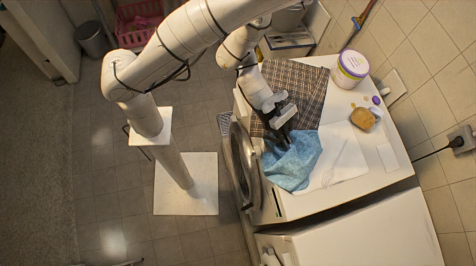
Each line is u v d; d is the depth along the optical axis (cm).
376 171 78.7
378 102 88.1
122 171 171.7
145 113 62.0
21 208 152.6
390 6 82.5
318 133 82.3
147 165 175.0
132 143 74.7
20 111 183.5
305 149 75.1
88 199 161.5
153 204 164.7
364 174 78.1
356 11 103.6
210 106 196.6
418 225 71.8
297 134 75.8
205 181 172.5
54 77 196.7
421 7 68.5
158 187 168.3
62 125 181.6
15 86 193.2
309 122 83.4
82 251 147.0
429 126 79.1
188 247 155.5
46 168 166.8
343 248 68.3
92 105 190.4
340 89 90.7
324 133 82.5
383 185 76.9
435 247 68.8
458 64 61.1
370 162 79.9
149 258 150.4
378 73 101.6
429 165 81.8
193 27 38.2
